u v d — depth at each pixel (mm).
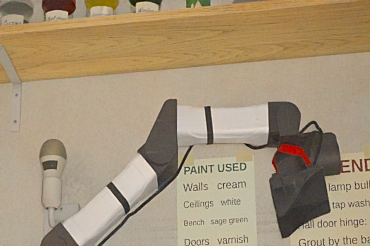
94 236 1994
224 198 2259
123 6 2473
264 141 2065
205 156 2305
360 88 2297
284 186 1914
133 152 2338
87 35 2265
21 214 2333
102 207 2005
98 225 1992
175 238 2251
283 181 1921
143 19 2217
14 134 2405
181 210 2267
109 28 2241
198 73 2378
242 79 2354
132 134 2354
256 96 2334
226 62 2362
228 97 2345
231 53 2327
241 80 2354
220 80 2363
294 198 1892
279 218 1944
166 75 2390
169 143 2019
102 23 2231
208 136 2049
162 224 2267
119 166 2332
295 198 1892
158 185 2058
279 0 2177
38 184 2351
